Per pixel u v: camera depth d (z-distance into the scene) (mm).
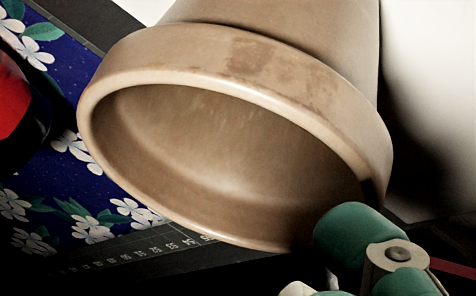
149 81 281
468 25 360
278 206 364
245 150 374
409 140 444
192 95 369
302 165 364
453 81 394
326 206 349
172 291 3692
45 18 515
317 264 2988
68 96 583
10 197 771
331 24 307
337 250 235
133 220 724
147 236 746
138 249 778
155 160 363
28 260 902
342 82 285
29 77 579
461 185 463
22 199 765
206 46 279
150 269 812
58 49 538
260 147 374
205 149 371
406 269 219
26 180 727
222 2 305
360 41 316
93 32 512
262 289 3343
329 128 275
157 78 279
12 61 541
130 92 340
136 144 356
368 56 319
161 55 282
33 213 785
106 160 342
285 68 276
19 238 854
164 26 291
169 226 713
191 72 273
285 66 277
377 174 292
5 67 527
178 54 279
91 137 329
